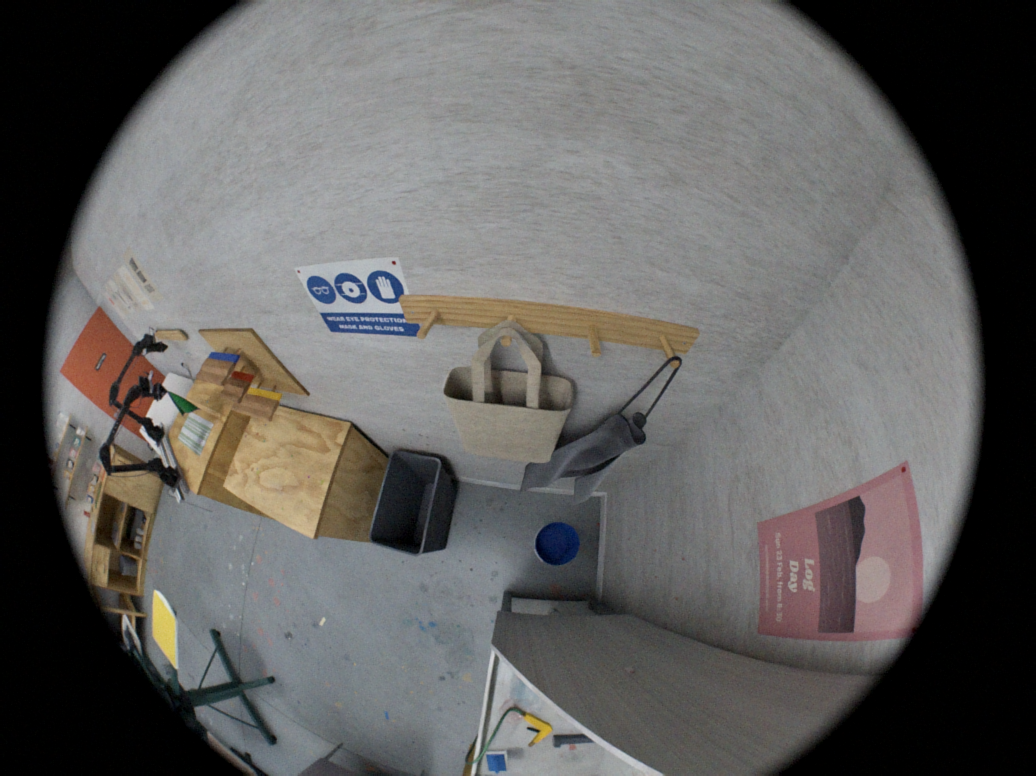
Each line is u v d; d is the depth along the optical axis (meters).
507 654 0.475
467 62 0.176
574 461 1.102
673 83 0.158
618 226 0.356
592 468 1.243
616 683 0.311
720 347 0.519
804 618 0.197
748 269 0.348
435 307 0.527
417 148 0.281
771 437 0.476
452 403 0.621
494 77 0.195
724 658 0.295
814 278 0.299
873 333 0.194
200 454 0.889
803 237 0.252
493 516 1.740
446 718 0.863
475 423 0.686
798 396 0.401
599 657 0.456
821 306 0.325
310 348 0.732
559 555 1.584
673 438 0.935
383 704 0.864
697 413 0.766
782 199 0.224
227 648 0.719
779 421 0.455
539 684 0.328
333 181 0.312
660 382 0.662
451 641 1.231
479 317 0.538
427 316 0.550
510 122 0.248
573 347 0.603
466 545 1.620
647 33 0.110
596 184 0.308
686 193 0.283
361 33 0.114
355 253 0.441
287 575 1.316
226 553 1.261
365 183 0.322
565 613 1.250
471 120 0.247
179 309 0.586
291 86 0.151
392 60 0.161
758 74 0.093
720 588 0.493
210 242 0.365
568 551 1.531
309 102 0.185
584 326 0.522
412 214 0.375
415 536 1.628
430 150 0.284
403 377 0.804
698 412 0.760
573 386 0.731
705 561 0.605
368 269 0.472
